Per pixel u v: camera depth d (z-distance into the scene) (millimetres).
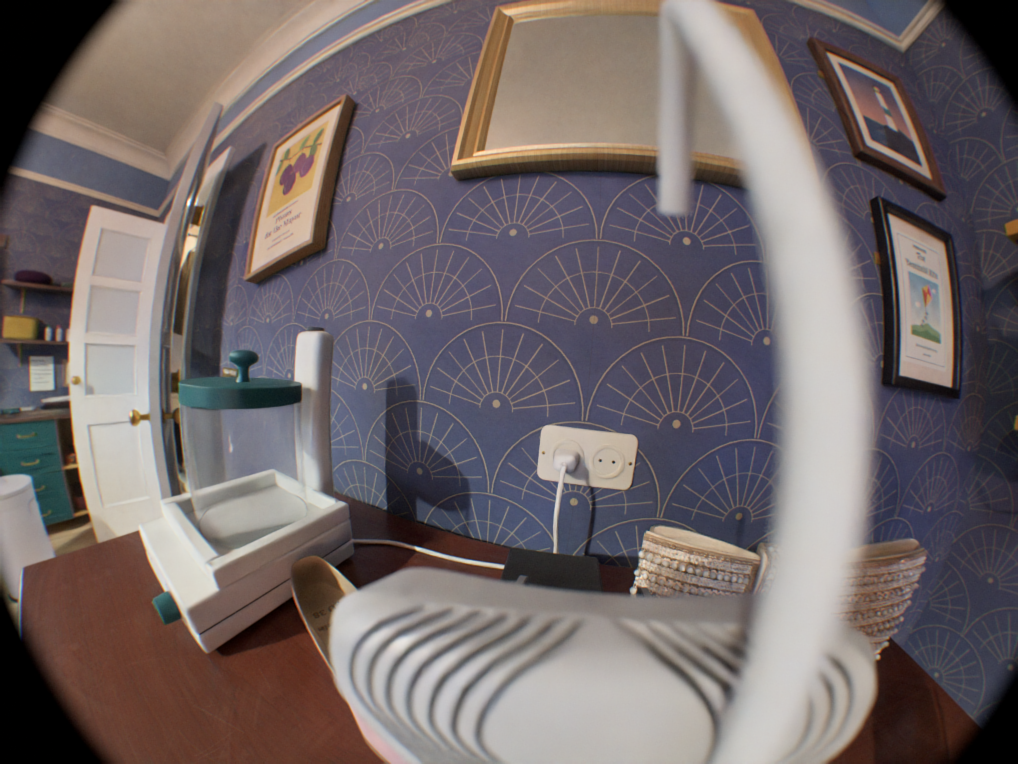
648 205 347
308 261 492
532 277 389
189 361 686
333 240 473
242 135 622
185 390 154
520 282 393
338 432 483
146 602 100
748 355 328
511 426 405
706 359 343
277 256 469
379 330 450
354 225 459
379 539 354
